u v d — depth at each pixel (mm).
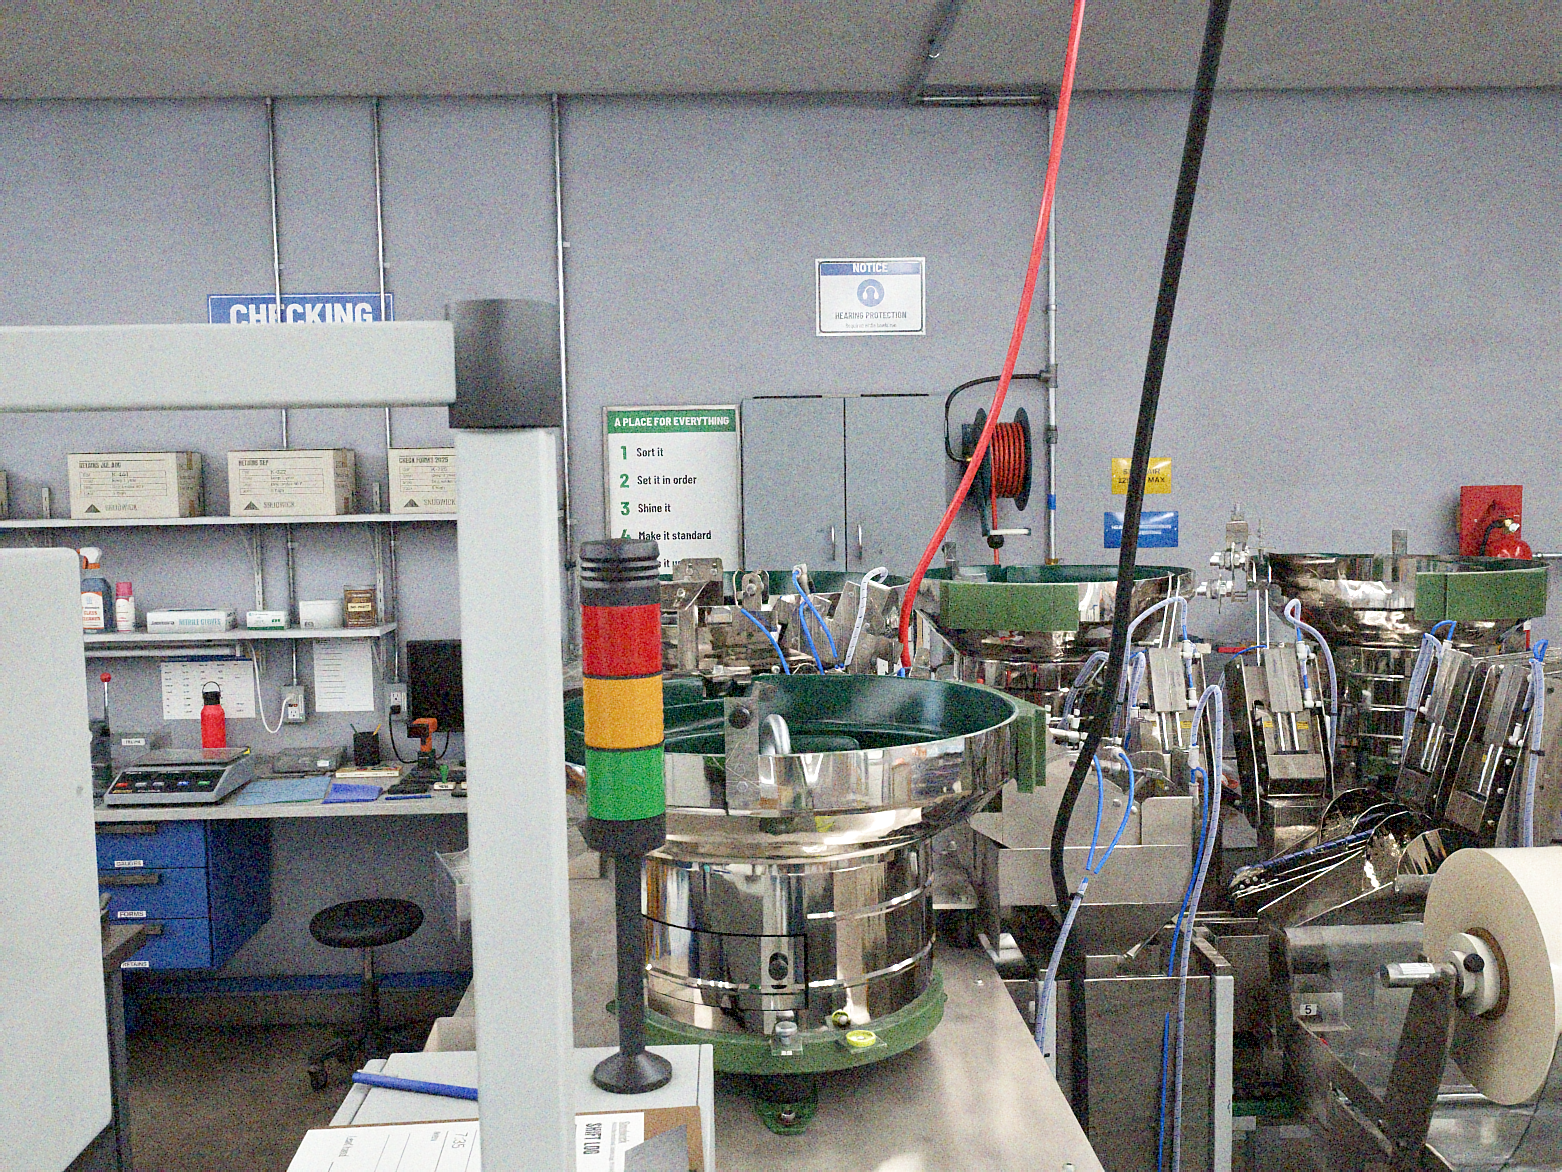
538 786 792
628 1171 1076
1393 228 4671
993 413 2237
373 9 3680
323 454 4379
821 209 4605
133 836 4089
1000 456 4376
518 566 781
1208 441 4712
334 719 4696
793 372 4647
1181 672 2409
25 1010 902
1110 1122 1993
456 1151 1116
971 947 2084
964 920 2077
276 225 4542
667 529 4673
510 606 783
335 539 4645
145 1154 3868
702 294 4616
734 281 4615
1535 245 4692
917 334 4648
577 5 3674
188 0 3587
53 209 4525
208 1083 4317
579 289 4601
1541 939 1398
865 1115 1549
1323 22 3919
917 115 4589
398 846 4740
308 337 769
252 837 4474
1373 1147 1671
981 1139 1489
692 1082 1244
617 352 4623
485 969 800
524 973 801
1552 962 1384
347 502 4511
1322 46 4145
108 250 4542
